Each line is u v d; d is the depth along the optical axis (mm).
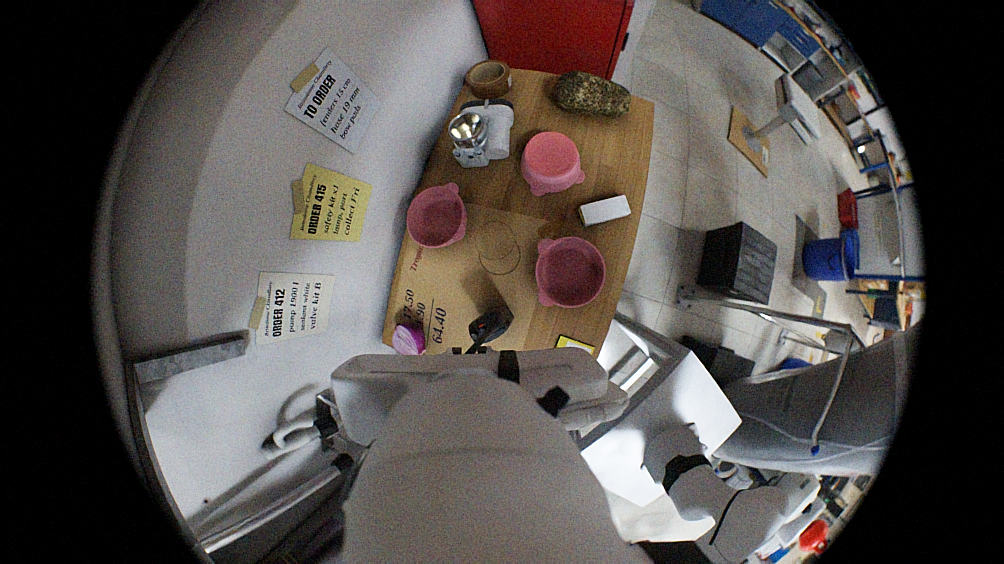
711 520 1034
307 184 227
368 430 111
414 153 437
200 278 104
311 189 237
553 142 386
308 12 76
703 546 115
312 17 87
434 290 483
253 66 70
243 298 169
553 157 388
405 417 65
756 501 105
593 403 128
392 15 183
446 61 372
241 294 166
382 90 273
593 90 338
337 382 109
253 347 188
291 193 208
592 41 355
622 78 884
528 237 452
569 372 148
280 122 147
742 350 1058
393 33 212
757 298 759
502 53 479
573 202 438
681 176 1098
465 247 470
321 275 304
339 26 129
